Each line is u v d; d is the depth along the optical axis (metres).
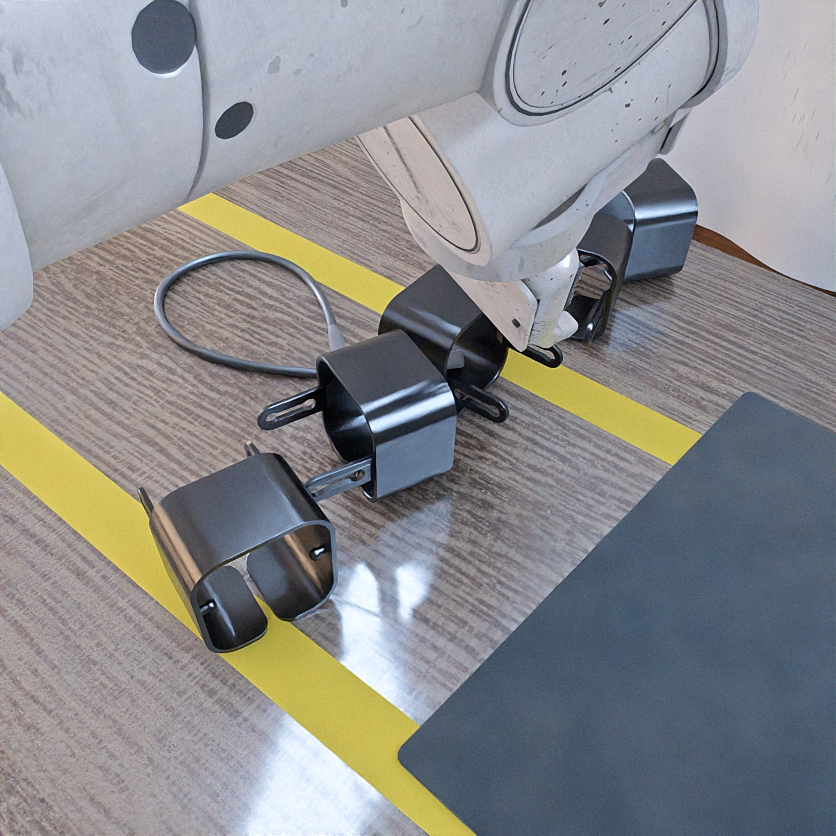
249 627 0.434
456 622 0.442
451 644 0.433
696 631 0.435
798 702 0.408
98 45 0.087
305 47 0.106
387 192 0.742
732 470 0.513
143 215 0.114
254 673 0.420
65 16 0.084
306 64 0.108
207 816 0.371
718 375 0.579
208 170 0.113
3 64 0.082
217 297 0.634
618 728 0.398
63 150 0.092
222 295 0.636
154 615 0.442
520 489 0.506
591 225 0.572
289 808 0.374
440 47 0.127
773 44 0.593
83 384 0.566
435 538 0.480
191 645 0.430
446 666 0.424
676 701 0.408
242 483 0.409
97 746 0.393
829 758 0.389
